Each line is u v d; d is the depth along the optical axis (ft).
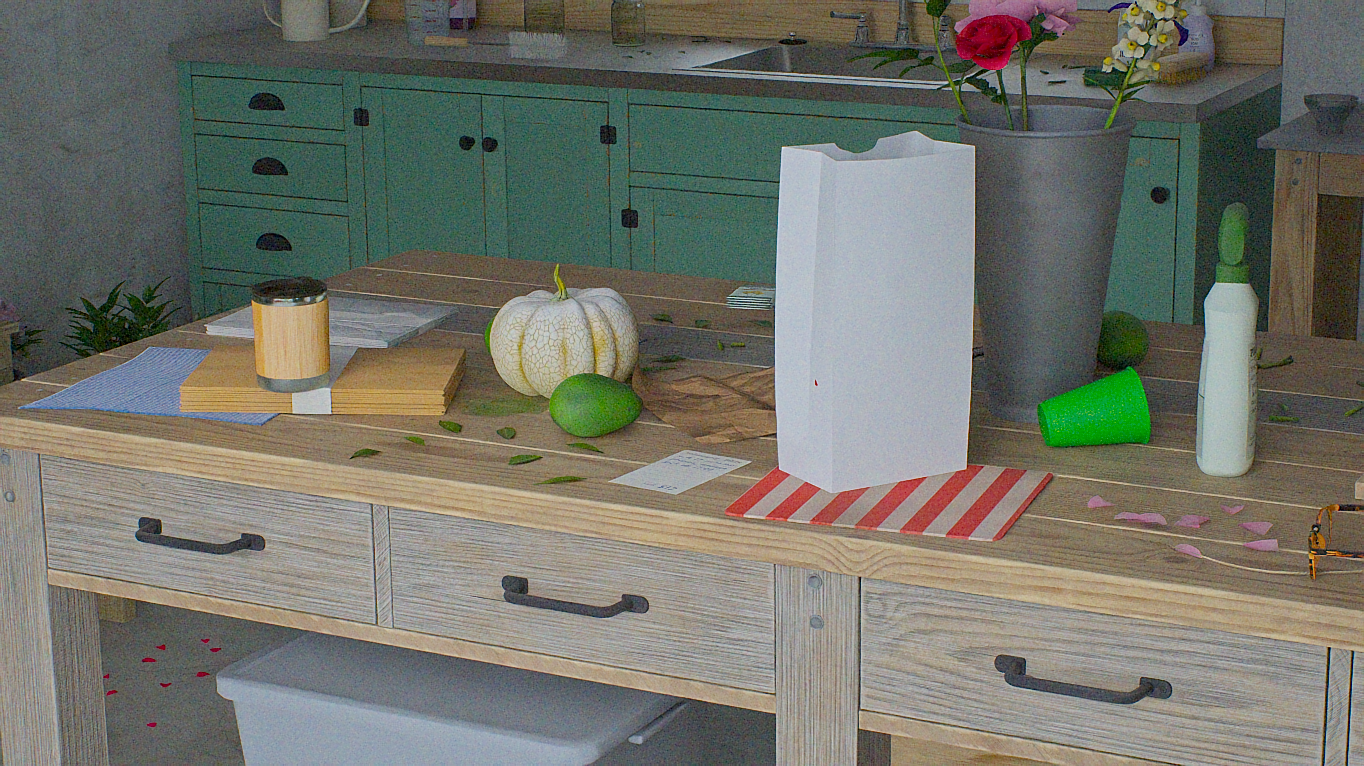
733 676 8.689
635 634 8.831
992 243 9.384
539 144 19.229
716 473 8.948
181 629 16.251
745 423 9.462
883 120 17.920
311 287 9.781
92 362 10.592
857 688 8.478
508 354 9.851
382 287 11.902
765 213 18.481
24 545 10.021
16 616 10.125
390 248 20.052
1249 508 8.498
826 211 8.538
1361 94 18.339
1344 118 17.401
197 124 20.612
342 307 11.336
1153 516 8.377
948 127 17.693
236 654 15.809
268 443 9.390
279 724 10.899
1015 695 8.223
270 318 9.585
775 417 9.497
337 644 11.366
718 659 8.701
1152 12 8.889
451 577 9.132
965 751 10.726
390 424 9.620
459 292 11.781
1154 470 8.930
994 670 8.237
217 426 9.622
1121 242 17.332
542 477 8.935
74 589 10.167
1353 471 8.903
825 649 8.492
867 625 8.411
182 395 9.767
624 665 8.881
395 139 19.804
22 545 10.026
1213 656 7.886
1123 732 8.080
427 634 9.249
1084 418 9.117
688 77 18.412
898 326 8.629
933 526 8.318
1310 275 17.415
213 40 20.639
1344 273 18.535
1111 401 9.114
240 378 9.860
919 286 8.634
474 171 19.521
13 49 19.155
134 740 14.506
